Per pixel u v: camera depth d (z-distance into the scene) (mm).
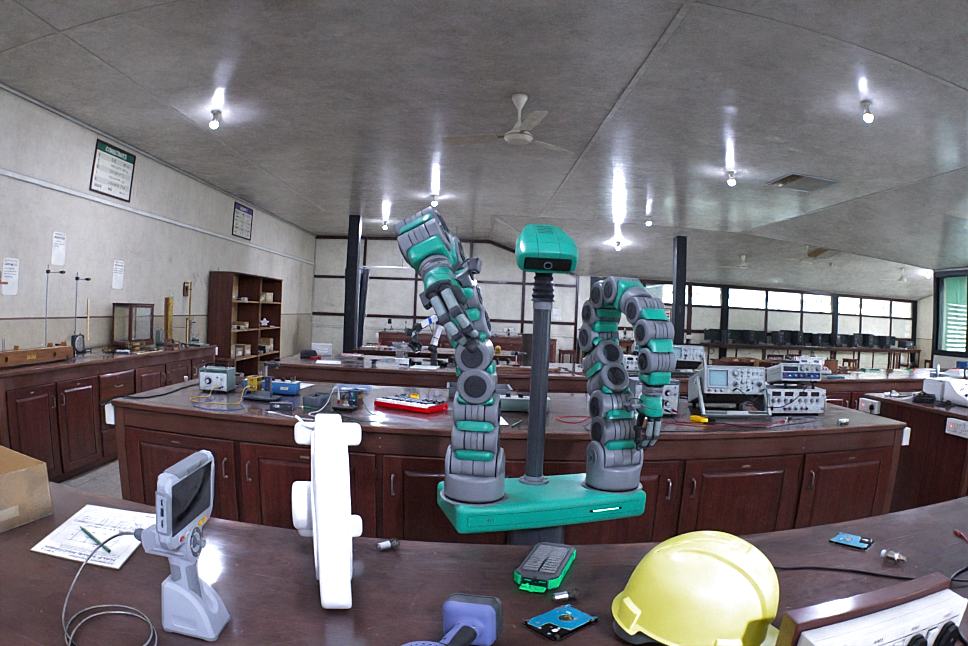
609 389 1676
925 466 2780
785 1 2256
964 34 1921
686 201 7502
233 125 4728
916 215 5661
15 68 2665
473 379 1471
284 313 11006
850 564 911
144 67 3194
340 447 800
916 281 11591
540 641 749
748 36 2726
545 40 3140
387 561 1017
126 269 5274
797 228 8210
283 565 943
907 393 3523
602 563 1040
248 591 819
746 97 3635
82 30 2454
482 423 1486
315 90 4000
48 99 3377
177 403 2389
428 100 4276
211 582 823
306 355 5148
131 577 768
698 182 6366
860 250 8080
